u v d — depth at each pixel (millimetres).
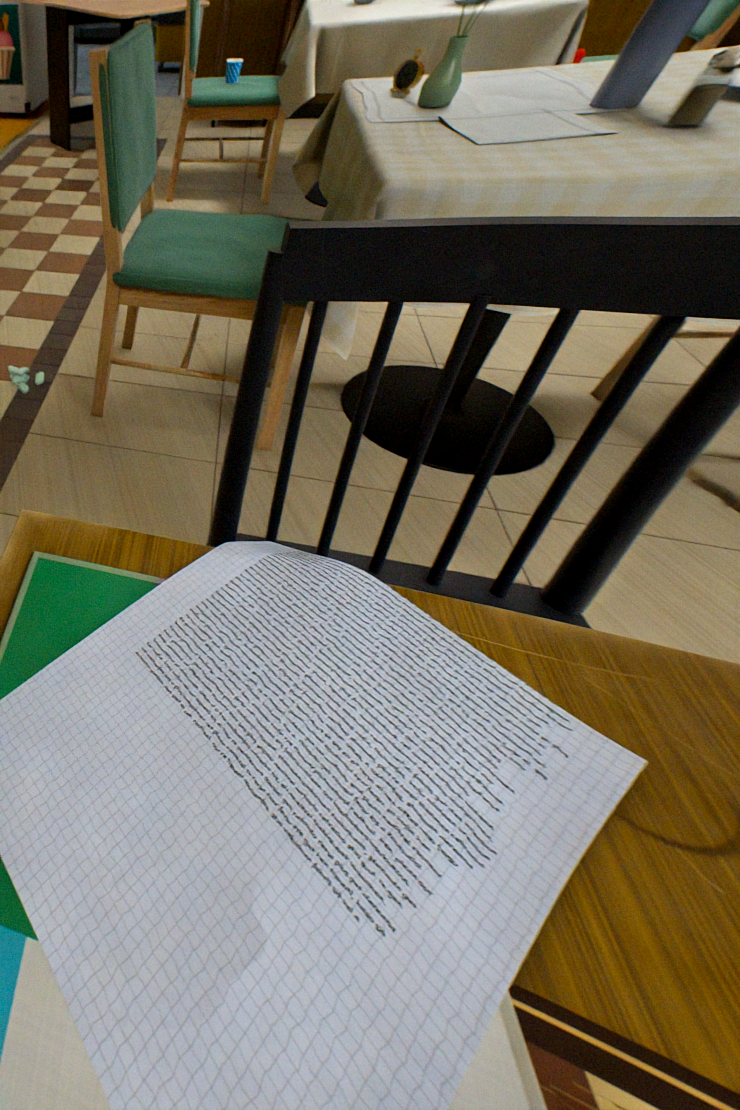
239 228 1564
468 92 1395
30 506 1459
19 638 385
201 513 1425
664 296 543
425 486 1477
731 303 535
